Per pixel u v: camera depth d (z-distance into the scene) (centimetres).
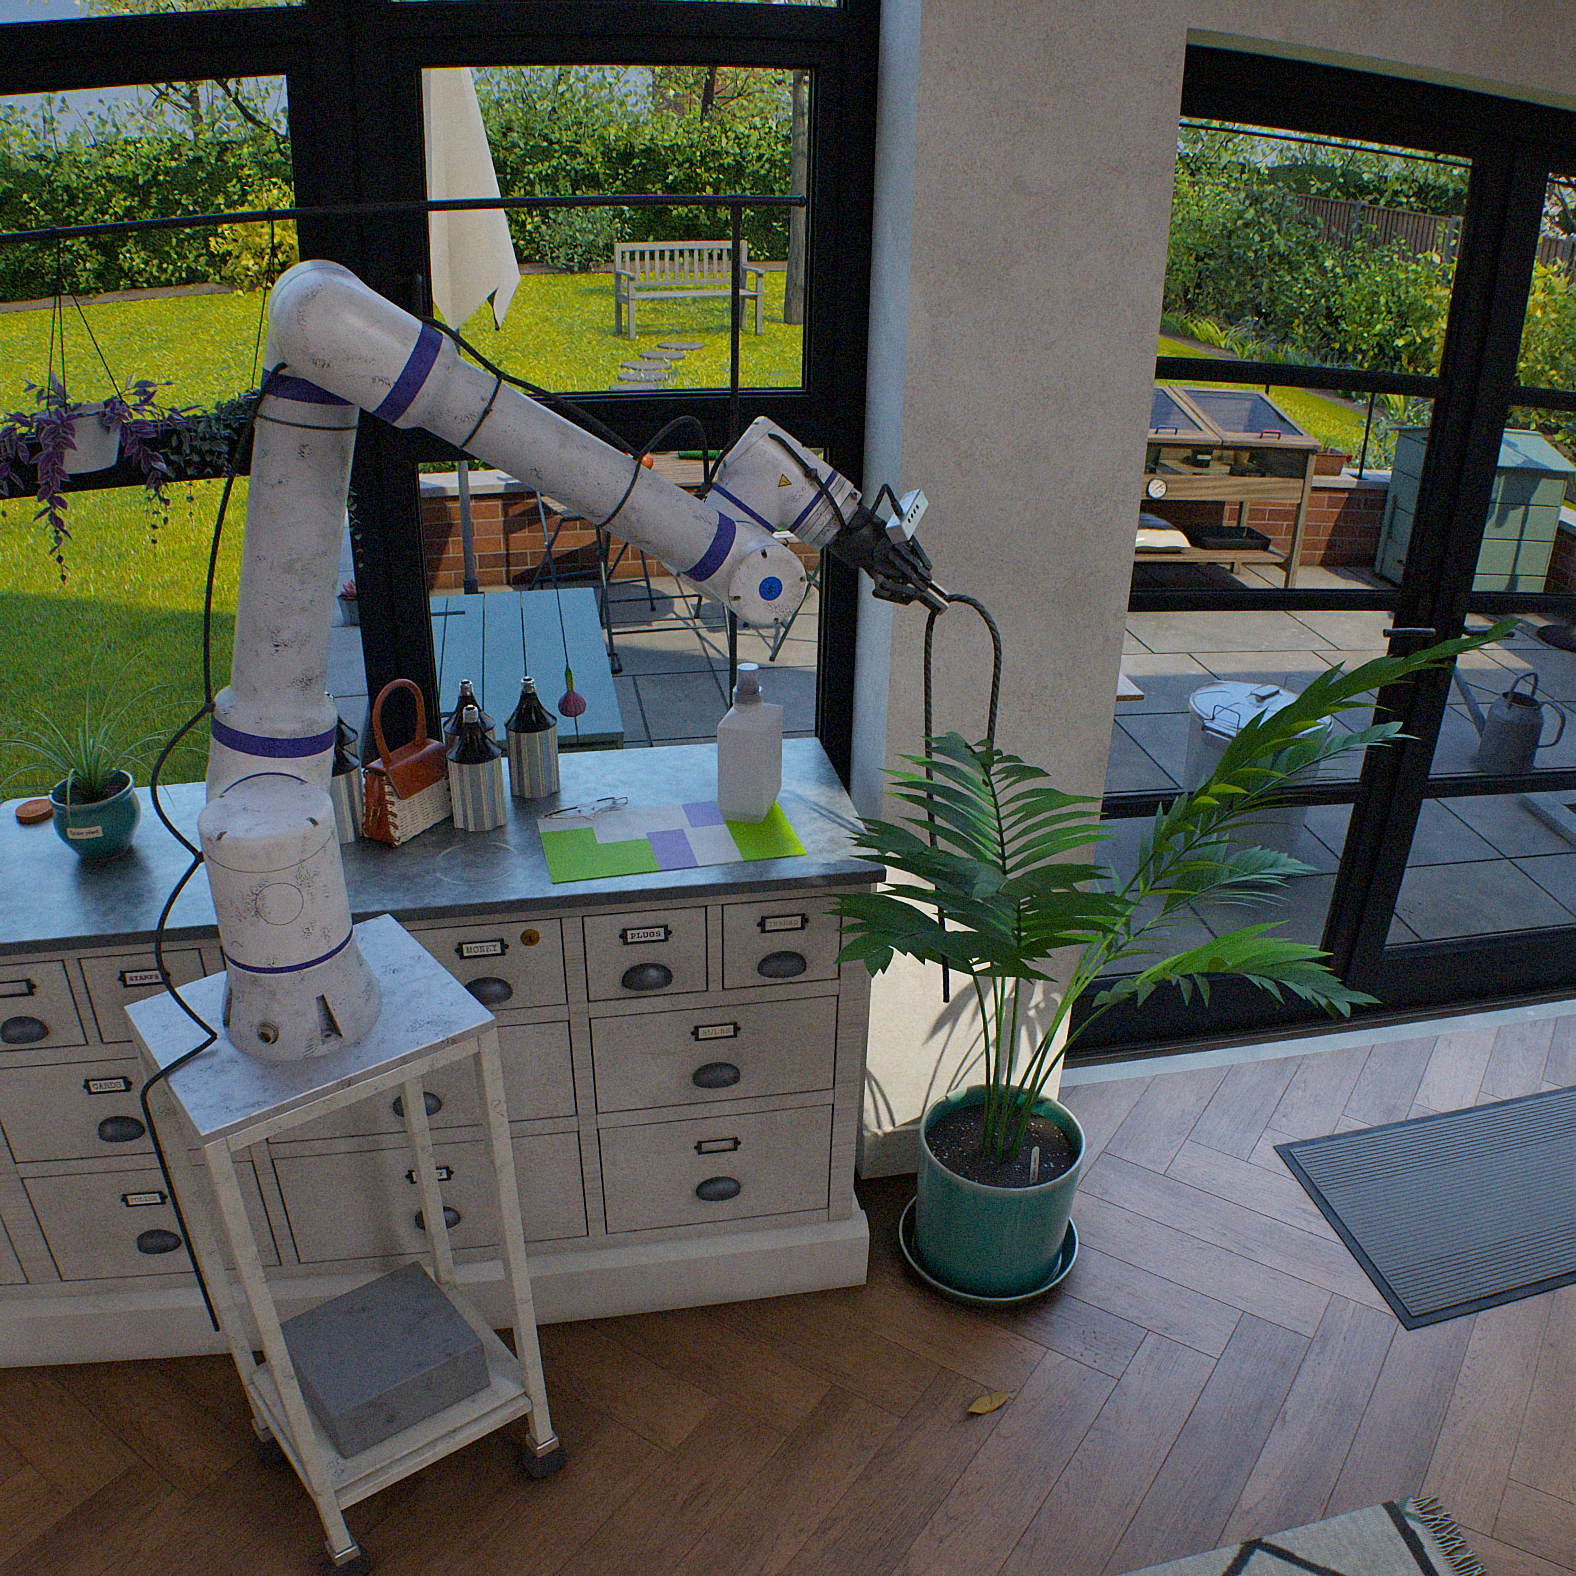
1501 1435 221.2
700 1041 220.6
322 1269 228.9
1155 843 227.4
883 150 197.3
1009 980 262.1
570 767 235.2
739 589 160.4
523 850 209.7
